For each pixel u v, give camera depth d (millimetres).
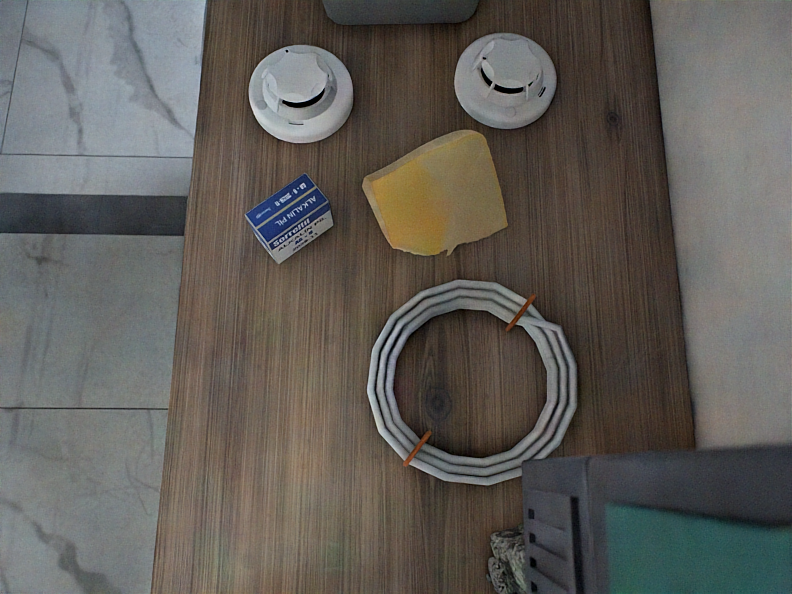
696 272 596
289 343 598
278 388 587
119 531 1390
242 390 586
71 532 1386
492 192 611
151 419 1451
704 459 154
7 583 1357
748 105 513
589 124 665
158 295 1522
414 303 585
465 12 667
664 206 645
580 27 694
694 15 607
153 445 1437
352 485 568
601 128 665
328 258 620
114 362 1480
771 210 480
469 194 605
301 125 633
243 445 574
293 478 568
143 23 1703
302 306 607
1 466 1415
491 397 592
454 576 553
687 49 620
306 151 647
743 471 137
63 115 1629
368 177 585
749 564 128
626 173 653
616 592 202
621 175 652
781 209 468
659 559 171
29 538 1380
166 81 1663
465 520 564
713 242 565
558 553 282
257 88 641
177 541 552
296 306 607
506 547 487
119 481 1415
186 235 620
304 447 575
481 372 597
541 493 301
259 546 553
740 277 521
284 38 678
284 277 613
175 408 579
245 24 681
